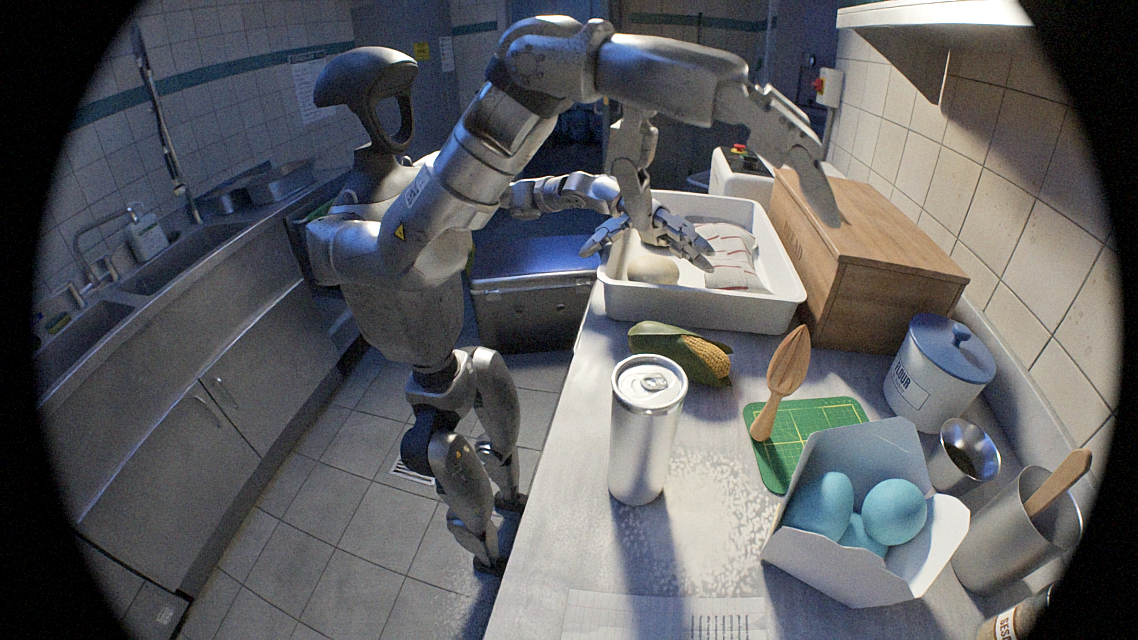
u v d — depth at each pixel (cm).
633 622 28.7
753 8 204.4
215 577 94.6
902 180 74.1
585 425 46.6
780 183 74.1
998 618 18.8
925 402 39.1
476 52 259.8
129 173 95.2
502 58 21.7
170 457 82.1
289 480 132.4
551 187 67.9
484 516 79.4
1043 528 21.2
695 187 182.9
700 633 27.4
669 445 32.4
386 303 52.0
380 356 192.4
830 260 49.4
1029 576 22.5
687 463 41.7
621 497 37.4
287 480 132.3
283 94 166.5
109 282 93.6
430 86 239.6
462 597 103.6
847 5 87.4
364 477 136.8
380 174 48.1
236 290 109.5
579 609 29.9
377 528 120.4
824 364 52.6
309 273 209.0
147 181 104.5
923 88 55.2
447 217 27.2
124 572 60.2
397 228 28.8
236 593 92.1
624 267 73.9
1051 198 31.5
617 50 18.9
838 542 28.0
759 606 28.6
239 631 82.0
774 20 168.3
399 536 118.8
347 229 35.3
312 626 89.5
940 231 60.6
